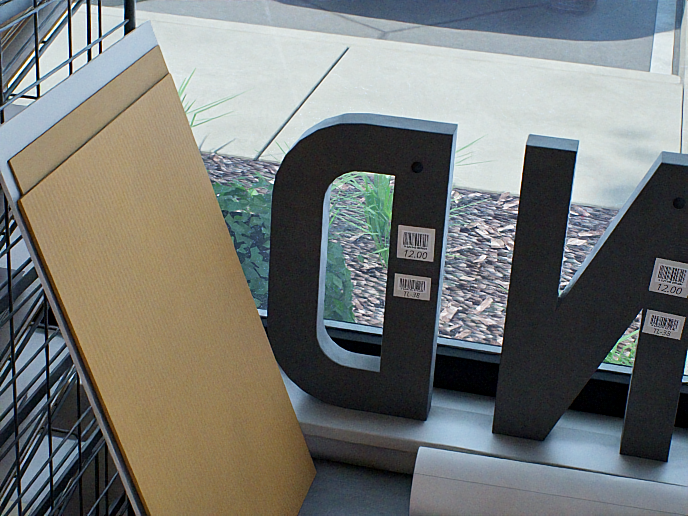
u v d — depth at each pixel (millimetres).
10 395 1547
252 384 1612
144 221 1440
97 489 1728
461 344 1860
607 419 1812
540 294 1675
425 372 1753
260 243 3066
